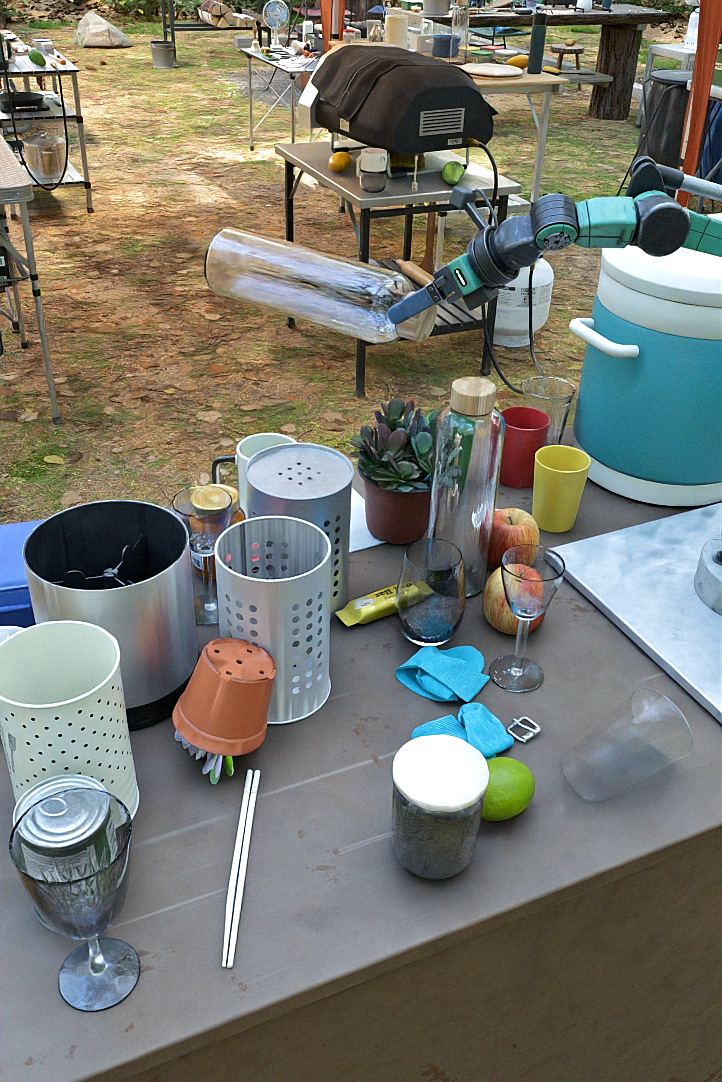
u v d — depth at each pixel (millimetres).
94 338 4005
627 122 7942
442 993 921
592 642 1164
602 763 1005
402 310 1026
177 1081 811
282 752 1003
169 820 927
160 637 982
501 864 898
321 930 836
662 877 987
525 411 1451
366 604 1175
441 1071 1005
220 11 9528
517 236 950
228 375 3753
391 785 971
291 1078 886
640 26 7578
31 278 3103
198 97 8206
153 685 1006
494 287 1006
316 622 989
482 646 1151
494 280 981
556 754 1013
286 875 881
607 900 963
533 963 967
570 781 984
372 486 1274
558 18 7228
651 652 1137
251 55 6249
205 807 941
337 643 1147
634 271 1284
